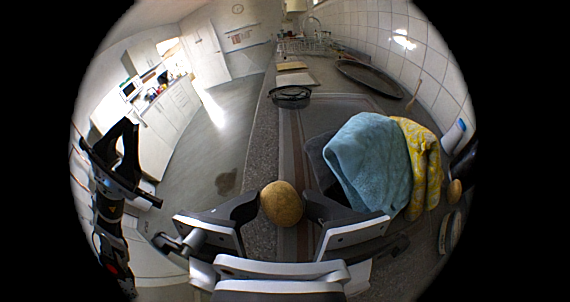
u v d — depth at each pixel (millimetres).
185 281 460
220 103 2312
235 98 2289
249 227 131
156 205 107
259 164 182
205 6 1169
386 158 90
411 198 74
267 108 264
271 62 561
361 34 380
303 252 103
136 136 84
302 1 835
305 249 104
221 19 1636
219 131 1729
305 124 211
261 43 2119
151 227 939
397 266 51
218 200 1098
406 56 175
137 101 1155
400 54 201
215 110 2172
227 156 1408
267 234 123
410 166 82
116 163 64
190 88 2040
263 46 2414
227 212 78
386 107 210
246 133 1579
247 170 179
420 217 71
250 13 1604
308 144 152
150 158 1183
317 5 641
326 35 758
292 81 320
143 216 1043
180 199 1159
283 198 98
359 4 203
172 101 1614
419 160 65
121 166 64
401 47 172
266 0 1300
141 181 1080
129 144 70
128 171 72
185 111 1980
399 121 116
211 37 1952
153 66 1129
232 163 1334
